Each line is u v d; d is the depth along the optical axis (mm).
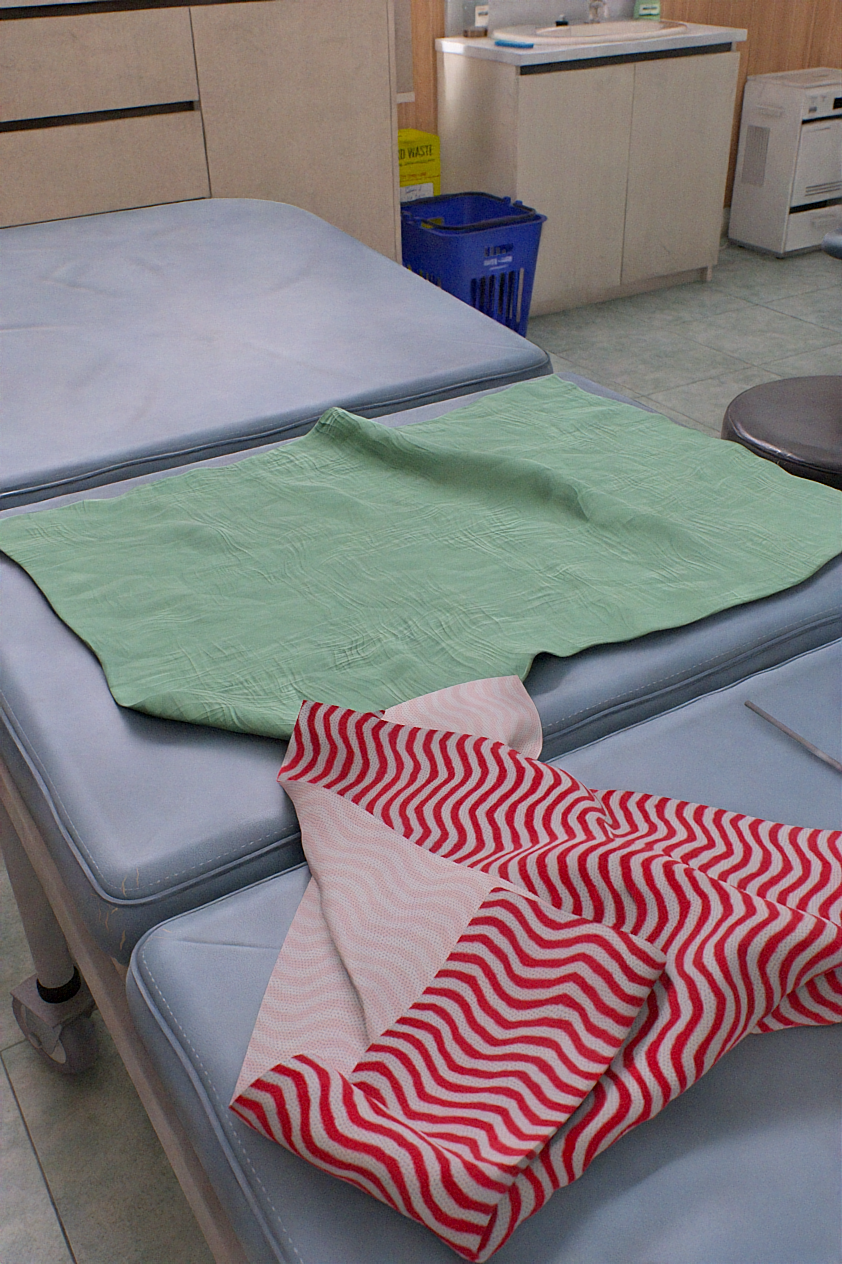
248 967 604
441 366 1306
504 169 3432
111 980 717
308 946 611
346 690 798
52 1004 1287
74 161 2743
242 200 1792
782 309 3720
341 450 1121
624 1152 512
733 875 643
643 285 3886
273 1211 499
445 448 1053
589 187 3537
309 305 1443
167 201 2895
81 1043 1335
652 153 3599
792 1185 498
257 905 640
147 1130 1330
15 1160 1302
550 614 874
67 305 1436
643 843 652
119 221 1702
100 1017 1463
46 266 1541
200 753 750
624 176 3584
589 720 788
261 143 2950
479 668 812
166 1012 589
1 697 820
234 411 1209
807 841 662
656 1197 495
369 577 926
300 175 3040
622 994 543
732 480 1057
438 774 707
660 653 837
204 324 1390
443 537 978
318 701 789
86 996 1295
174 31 2726
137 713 788
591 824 648
